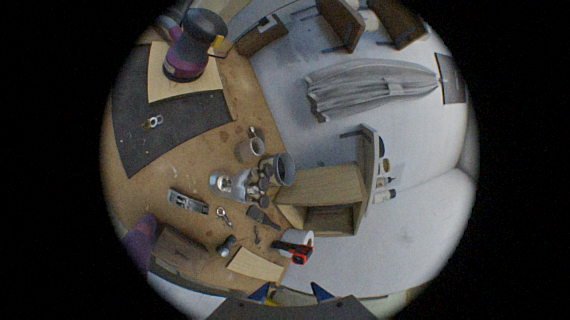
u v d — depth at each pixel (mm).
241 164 273
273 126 461
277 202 337
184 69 75
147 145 52
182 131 126
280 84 396
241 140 287
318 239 435
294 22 183
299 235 326
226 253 121
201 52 76
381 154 270
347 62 217
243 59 307
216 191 176
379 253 186
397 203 336
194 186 140
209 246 113
